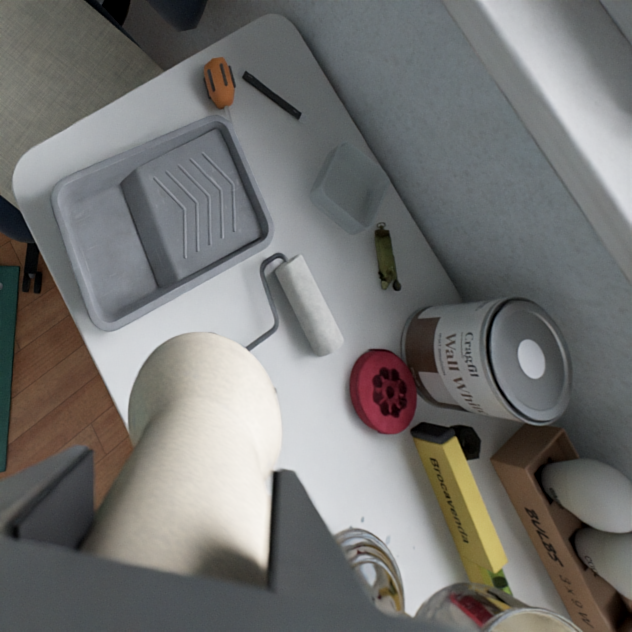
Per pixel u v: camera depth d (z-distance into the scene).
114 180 0.496
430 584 0.472
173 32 0.981
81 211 0.492
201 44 0.899
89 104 0.820
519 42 0.385
